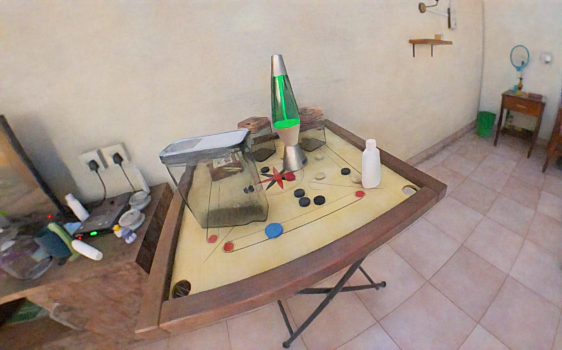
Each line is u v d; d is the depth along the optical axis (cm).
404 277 71.0
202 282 21.6
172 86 58.9
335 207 42.4
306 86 92.5
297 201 44.7
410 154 155.7
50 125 27.8
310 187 50.0
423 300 58.3
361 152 66.9
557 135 102.5
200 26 59.2
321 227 36.7
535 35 136.0
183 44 57.3
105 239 28.4
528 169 126.4
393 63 119.4
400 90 129.0
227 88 72.5
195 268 23.9
